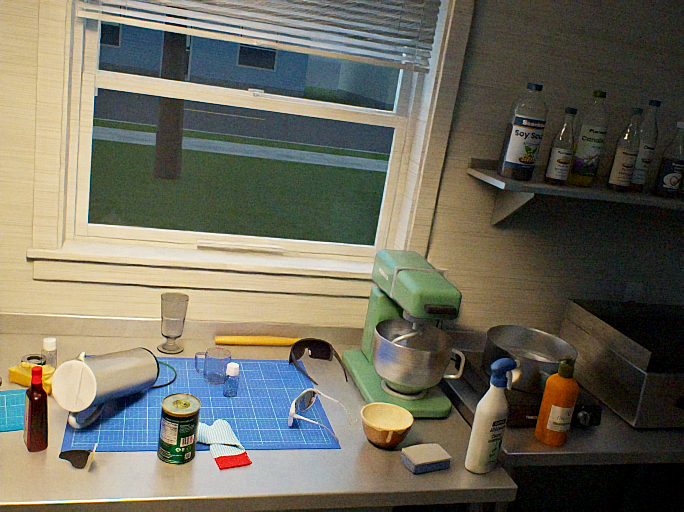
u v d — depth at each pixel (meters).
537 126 1.893
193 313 1.991
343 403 1.767
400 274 1.740
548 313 2.323
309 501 1.386
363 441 1.604
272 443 1.532
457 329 2.247
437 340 1.858
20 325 1.854
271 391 1.764
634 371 1.881
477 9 1.931
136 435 1.479
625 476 2.661
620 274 2.351
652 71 2.139
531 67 2.029
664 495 2.573
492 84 2.013
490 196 2.126
